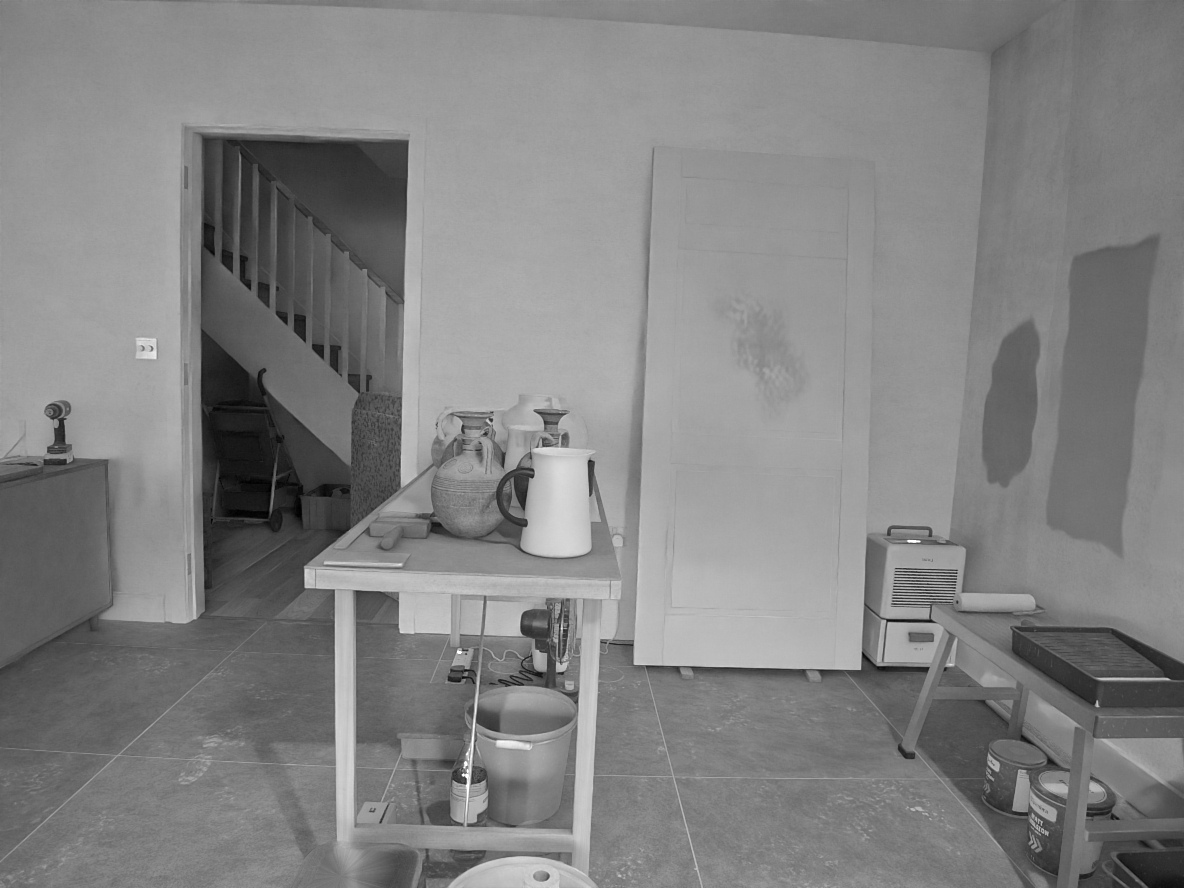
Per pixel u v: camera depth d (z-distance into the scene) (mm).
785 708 2659
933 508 3243
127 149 2949
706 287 2982
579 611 3238
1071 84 2515
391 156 4760
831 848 1871
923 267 3120
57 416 2794
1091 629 1907
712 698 2718
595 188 3036
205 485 4848
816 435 2989
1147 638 2098
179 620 3166
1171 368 2055
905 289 3128
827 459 2983
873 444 3200
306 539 4681
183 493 3113
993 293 2984
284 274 5399
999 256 2947
